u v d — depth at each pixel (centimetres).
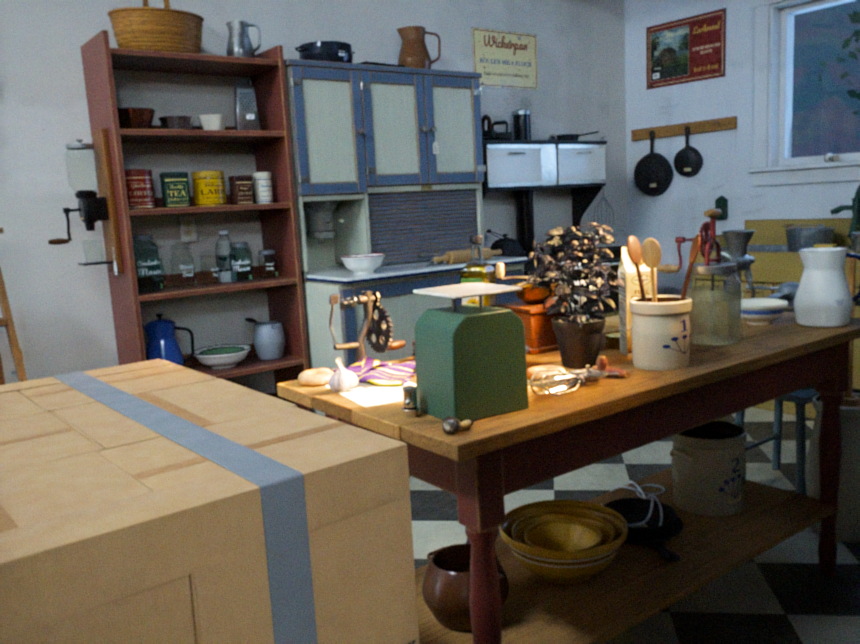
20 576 62.5
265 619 77.1
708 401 182.0
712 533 213.2
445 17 416.8
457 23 422.0
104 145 294.8
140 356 301.6
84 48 304.0
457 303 356.5
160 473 81.3
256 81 344.8
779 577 231.6
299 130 332.4
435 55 415.1
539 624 172.5
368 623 85.6
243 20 349.8
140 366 140.2
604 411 149.7
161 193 334.7
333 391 169.9
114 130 288.5
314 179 339.8
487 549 143.6
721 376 172.8
